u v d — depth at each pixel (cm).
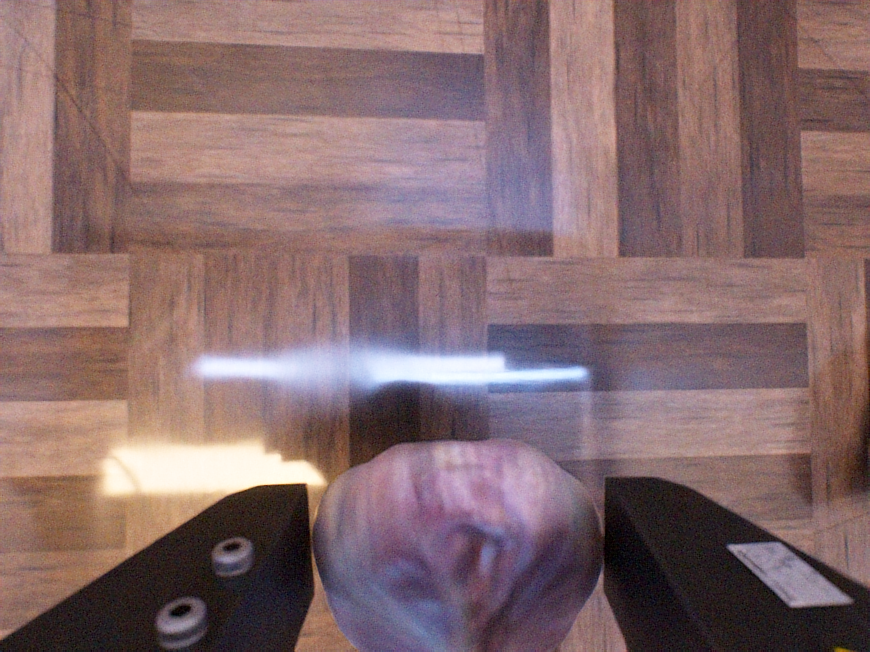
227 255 20.5
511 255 21.5
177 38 20.6
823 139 23.0
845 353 22.7
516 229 21.6
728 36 22.7
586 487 21.5
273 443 20.4
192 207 20.4
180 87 20.5
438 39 21.5
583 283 21.7
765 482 22.2
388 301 21.0
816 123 23.0
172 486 20.0
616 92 22.2
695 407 22.0
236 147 20.6
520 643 10.4
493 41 21.8
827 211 22.9
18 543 19.4
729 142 22.6
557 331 21.6
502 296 21.4
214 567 8.7
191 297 20.3
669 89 22.4
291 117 20.9
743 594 7.8
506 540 10.0
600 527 11.7
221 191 20.5
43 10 20.2
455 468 10.5
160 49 20.5
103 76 20.3
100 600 8.2
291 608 10.4
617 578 10.8
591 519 11.4
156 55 20.5
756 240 22.5
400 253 21.1
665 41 22.5
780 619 7.3
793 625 7.2
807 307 22.6
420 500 10.1
